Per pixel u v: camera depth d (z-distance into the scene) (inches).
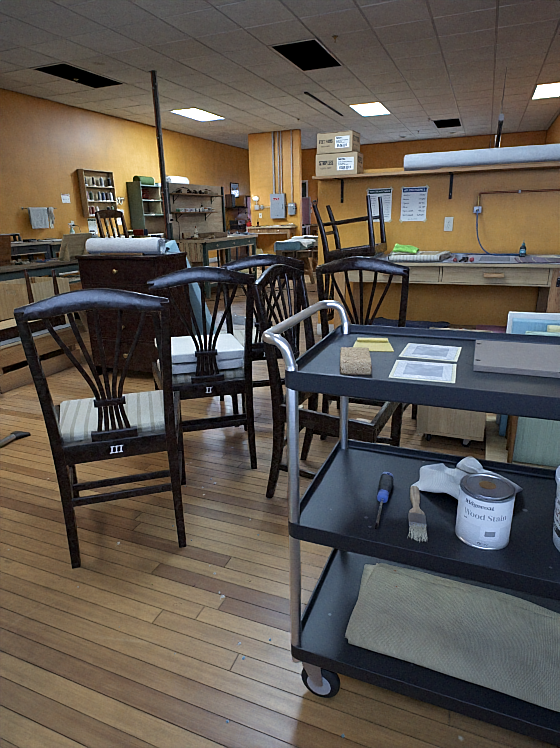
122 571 66.31
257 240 479.98
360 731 45.05
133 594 62.21
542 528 41.49
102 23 189.46
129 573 65.90
